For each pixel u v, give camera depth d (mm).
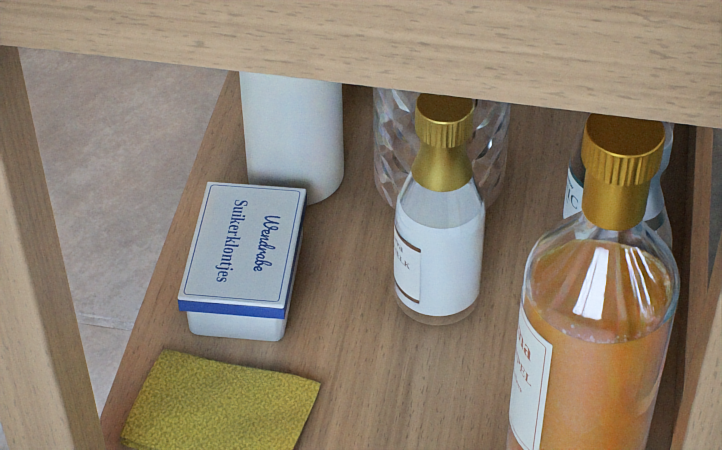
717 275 651
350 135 1108
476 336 979
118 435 927
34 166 696
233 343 976
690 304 937
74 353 790
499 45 573
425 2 565
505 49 574
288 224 992
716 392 678
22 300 721
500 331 981
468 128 882
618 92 579
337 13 576
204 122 1400
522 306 809
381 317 990
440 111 875
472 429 929
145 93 1428
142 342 977
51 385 768
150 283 1011
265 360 966
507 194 1066
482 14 564
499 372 959
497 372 959
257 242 981
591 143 717
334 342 976
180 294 951
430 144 884
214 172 1083
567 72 576
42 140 1385
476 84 589
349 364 964
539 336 796
